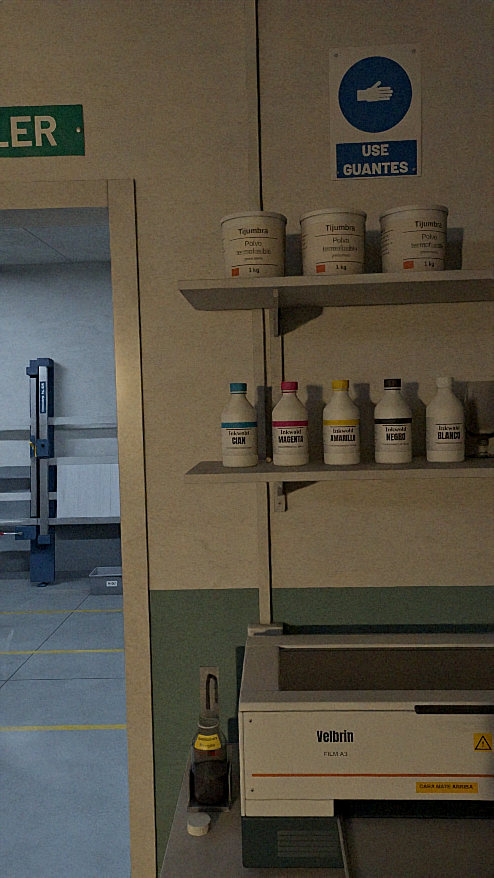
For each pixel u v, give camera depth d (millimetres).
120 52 1560
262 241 1352
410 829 1129
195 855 1234
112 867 2527
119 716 3719
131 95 1564
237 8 1546
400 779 1158
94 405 6644
